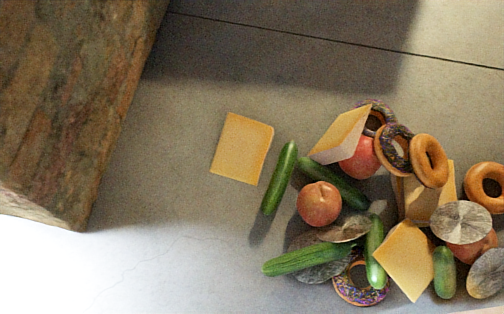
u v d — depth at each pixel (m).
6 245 0.882
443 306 0.830
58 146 0.724
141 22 0.960
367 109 0.890
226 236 0.884
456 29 1.069
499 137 0.960
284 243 0.878
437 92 1.004
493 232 0.809
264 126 0.939
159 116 0.988
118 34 0.870
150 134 0.971
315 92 1.007
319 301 0.836
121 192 0.922
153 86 1.017
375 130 0.969
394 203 0.907
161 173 0.937
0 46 0.552
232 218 0.898
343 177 0.929
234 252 0.872
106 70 0.850
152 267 0.863
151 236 0.886
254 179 0.925
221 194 0.918
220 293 0.843
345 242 0.814
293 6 1.100
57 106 0.709
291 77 1.023
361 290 0.814
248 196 0.915
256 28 1.076
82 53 0.756
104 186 0.927
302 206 0.848
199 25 1.081
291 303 0.835
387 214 0.898
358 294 0.809
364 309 0.830
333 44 1.056
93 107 0.823
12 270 0.863
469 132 0.965
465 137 0.961
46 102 0.676
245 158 0.933
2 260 0.871
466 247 0.802
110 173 0.938
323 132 0.969
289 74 1.026
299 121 0.980
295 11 1.094
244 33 1.071
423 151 0.829
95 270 0.862
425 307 0.830
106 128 0.896
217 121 0.982
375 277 0.760
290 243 0.878
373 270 0.769
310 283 0.820
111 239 0.885
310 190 0.845
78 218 0.840
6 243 0.884
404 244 0.814
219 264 0.864
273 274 0.796
